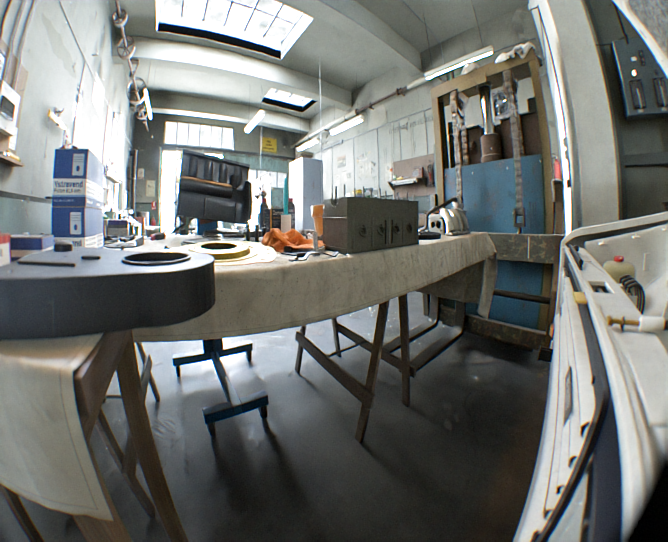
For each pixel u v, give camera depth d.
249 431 0.994
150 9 2.859
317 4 2.927
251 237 1.001
